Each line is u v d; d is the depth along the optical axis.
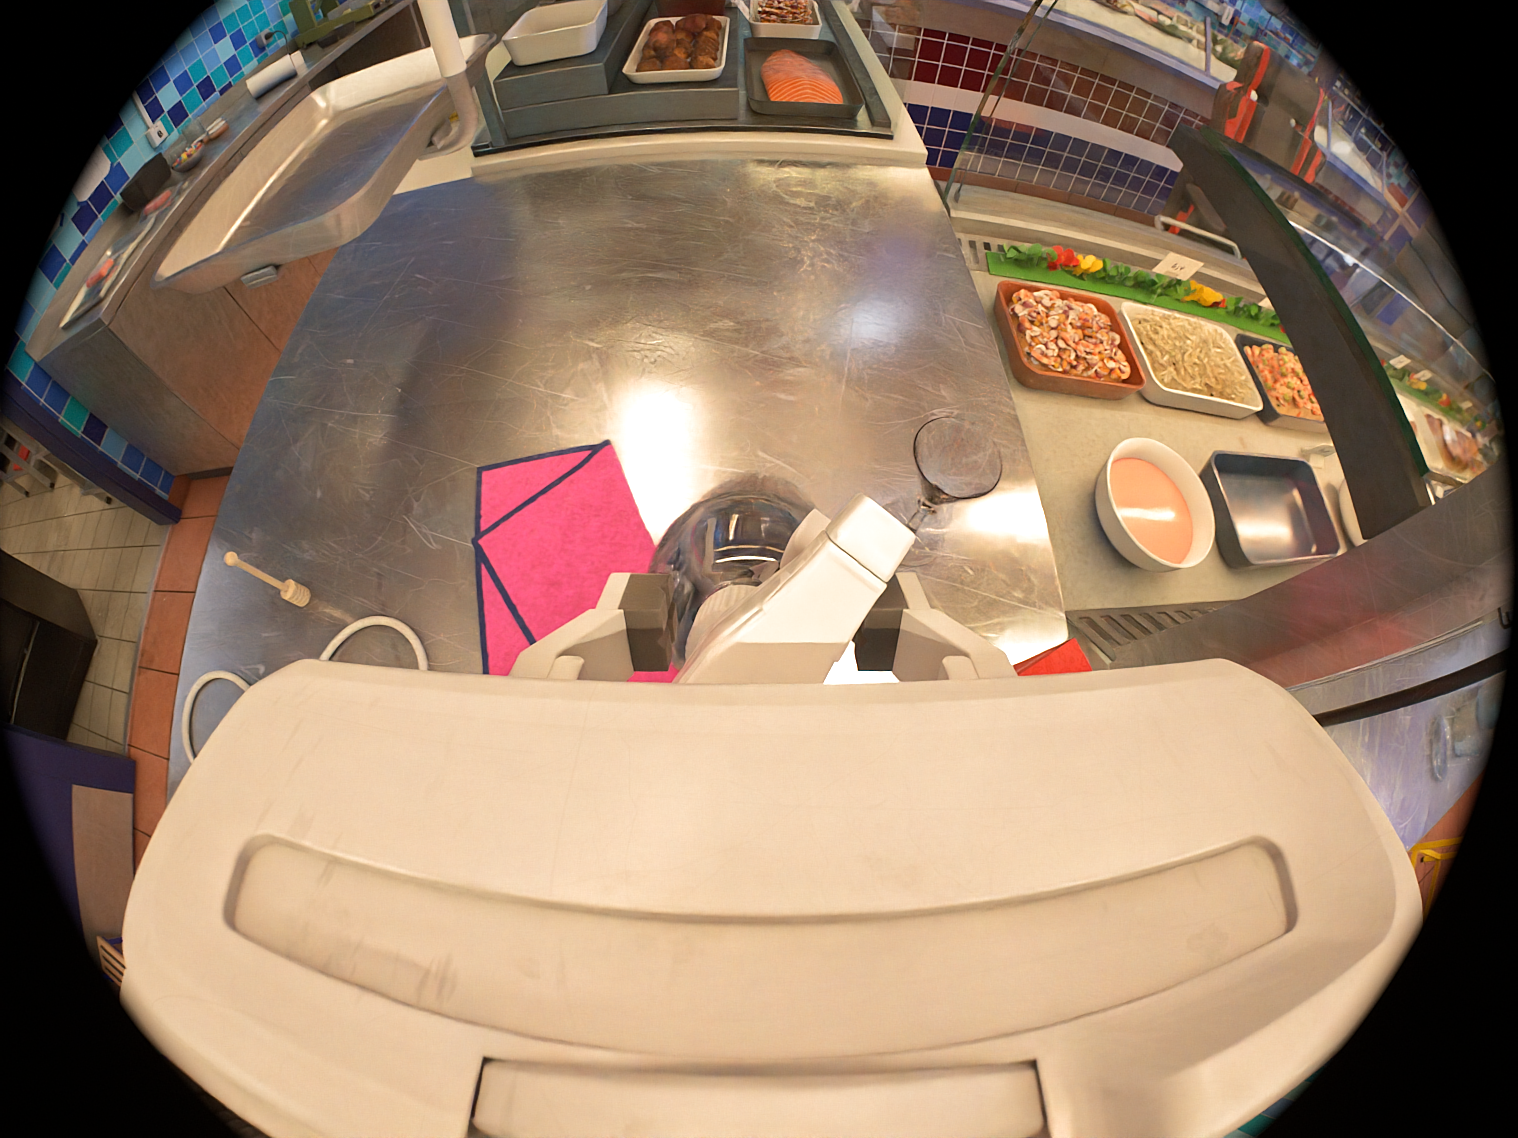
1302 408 0.617
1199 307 0.723
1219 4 2.047
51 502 1.495
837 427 0.523
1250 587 0.501
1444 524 0.116
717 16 0.759
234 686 0.411
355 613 0.445
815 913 0.052
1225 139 0.236
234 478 0.499
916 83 1.669
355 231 0.303
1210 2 2.047
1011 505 0.496
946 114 1.786
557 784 0.066
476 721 0.074
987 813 0.061
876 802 0.064
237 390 1.291
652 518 0.484
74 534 1.427
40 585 1.032
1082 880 0.051
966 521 0.489
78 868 0.694
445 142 0.374
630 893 0.053
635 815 0.062
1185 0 2.204
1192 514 0.492
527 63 0.606
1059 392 0.632
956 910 0.052
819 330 0.569
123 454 1.153
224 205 0.322
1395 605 0.147
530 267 0.610
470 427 0.520
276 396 0.543
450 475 0.499
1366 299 2.201
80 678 1.161
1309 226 0.262
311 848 0.053
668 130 0.701
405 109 0.404
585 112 0.673
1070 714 0.073
